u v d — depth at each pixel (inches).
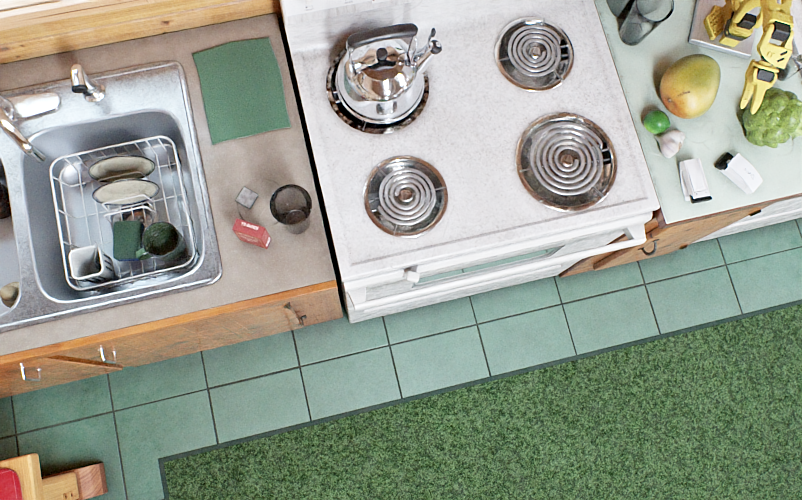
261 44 68.79
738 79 69.97
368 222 64.57
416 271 65.02
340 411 95.79
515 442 95.96
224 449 93.73
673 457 96.69
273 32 69.37
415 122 66.86
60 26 63.85
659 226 67.88
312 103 66.52
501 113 67.53
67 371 79.04
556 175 67.89
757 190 67.60
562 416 97.04
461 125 67.05
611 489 95.35
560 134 66.80
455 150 66.49
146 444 93.54
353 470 94.06
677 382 98.89
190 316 63.16
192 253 71.45
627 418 97.46
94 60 67.75
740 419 98.28
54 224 69.16
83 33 65.70
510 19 69.68
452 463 94.94
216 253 64.27
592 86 68.64
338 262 63.45
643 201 66.20
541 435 96.35
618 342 99.84
